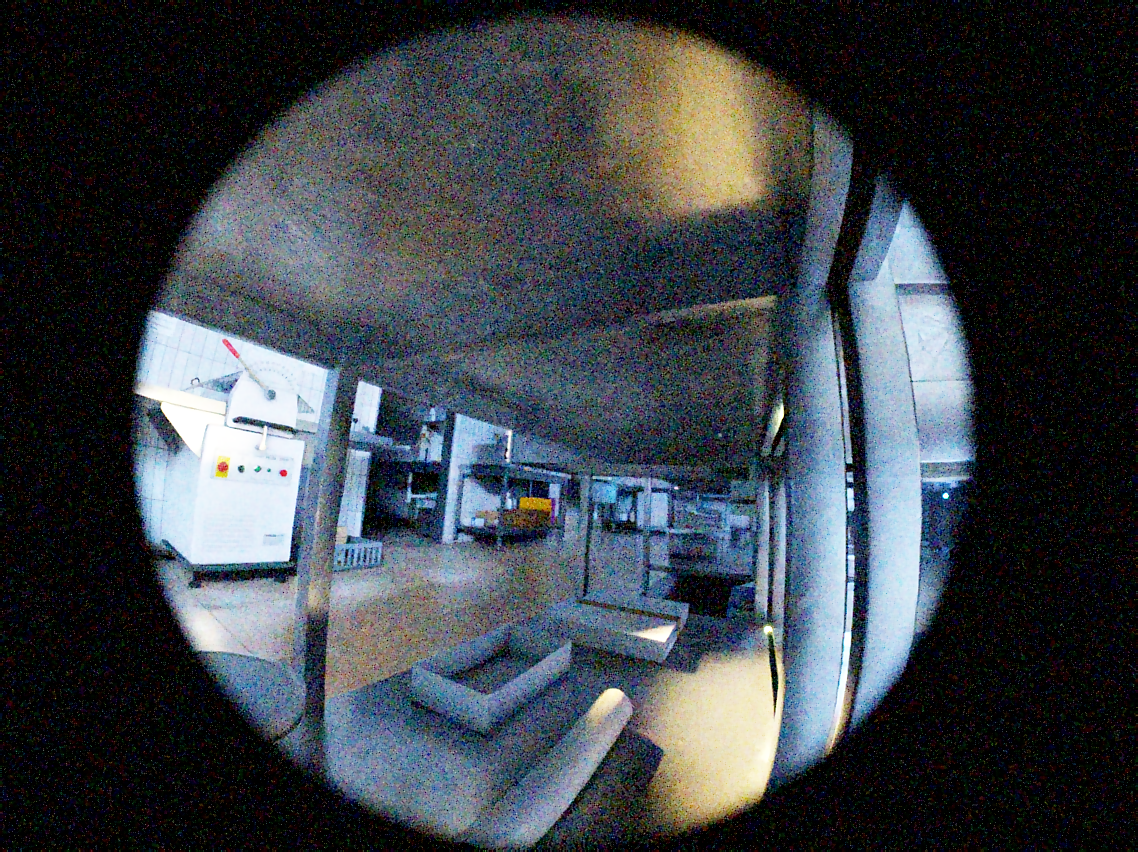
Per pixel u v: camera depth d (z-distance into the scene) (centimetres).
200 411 152.6
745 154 22.5
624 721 53.2
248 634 111.8
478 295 44.3
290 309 49.4
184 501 157.4
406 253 36.6
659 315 35.2
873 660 21.2
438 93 19.8
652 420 87.0
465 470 407.9
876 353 24.8
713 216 28.8
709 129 21.1
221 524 156.1
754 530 205.8
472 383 81.0
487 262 37.6
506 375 73.8
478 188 27.8
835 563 23.9
